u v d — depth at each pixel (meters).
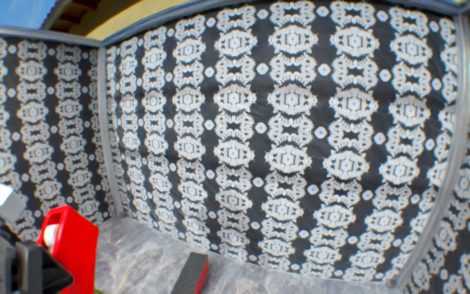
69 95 0.530
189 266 0.467
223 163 0.524
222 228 0.582
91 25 1.526
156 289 0.438
